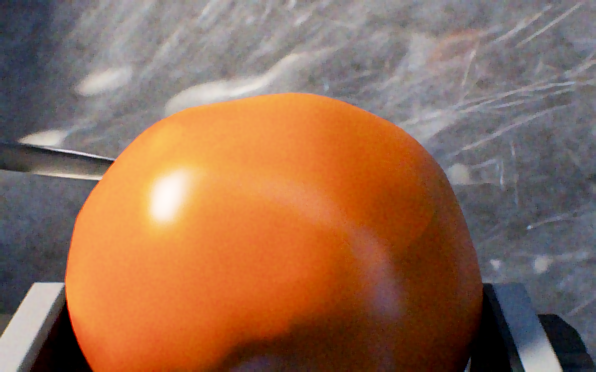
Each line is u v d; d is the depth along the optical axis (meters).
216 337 0.112
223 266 0.112
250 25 0.441
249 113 0.123
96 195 0.130
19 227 0.494
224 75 0.449
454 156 0.429
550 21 0.407
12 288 0.502
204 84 0.452
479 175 0.427
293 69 0.440
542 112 0.415
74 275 0.128
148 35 0.455
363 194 0.117
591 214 0.418
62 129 0.476
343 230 0.114
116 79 0.463
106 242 0.121
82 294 0.124
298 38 0.436
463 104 0.423
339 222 0.114
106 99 0.467
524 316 0.132
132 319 0.117
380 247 0.115
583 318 0.428
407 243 0.117
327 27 0.432
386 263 0.115
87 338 0.124
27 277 0.498
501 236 0.430
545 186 0.421
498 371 0.129
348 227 0.114
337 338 0.113
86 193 0.480
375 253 0.115
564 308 0.429
